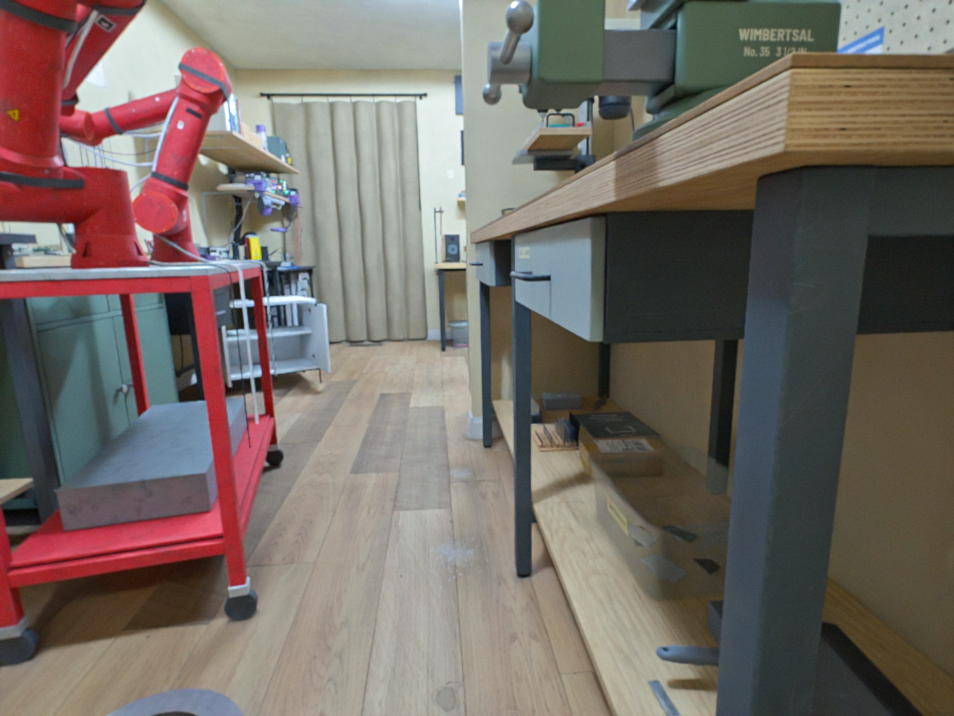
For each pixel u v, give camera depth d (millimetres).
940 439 820
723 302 577
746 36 373
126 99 2959
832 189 264
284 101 4712
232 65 4557
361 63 4578
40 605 1306
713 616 865
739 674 334
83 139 1539
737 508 330
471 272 2275
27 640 1112
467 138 2168
